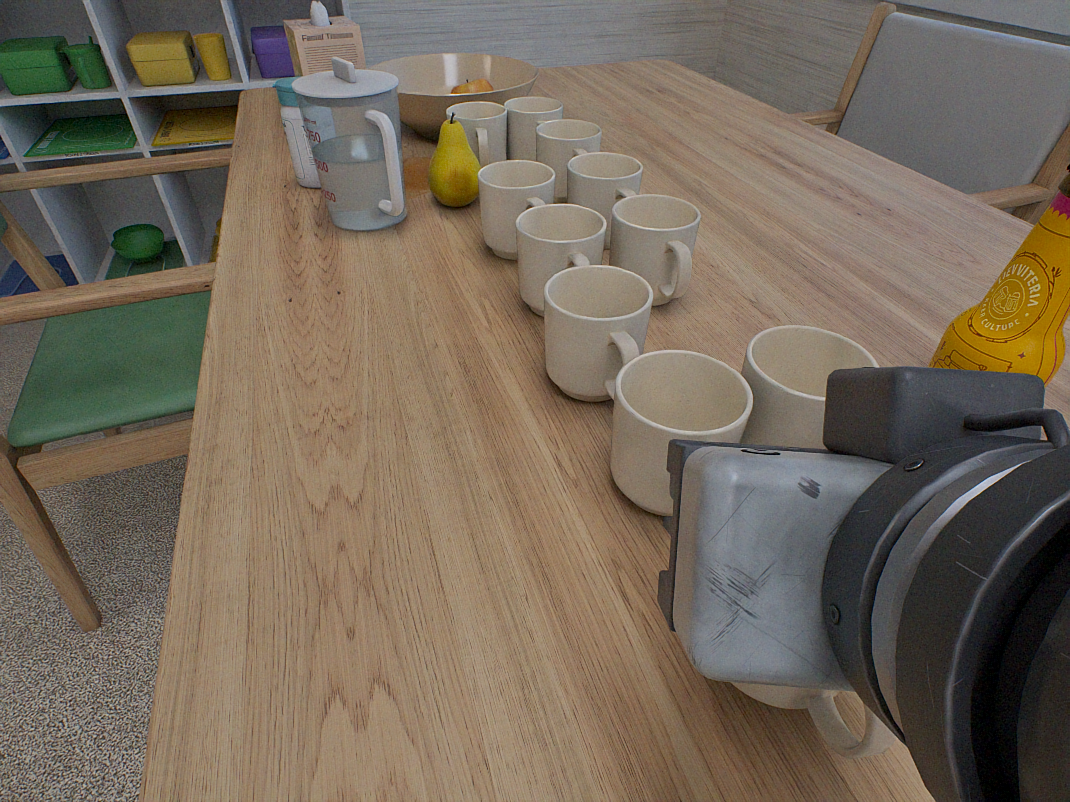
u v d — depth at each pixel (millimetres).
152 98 1897
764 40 2190
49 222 1770
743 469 125
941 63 1227
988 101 1155
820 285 640
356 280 643
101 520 1356
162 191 1812
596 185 641
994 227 750
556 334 456
